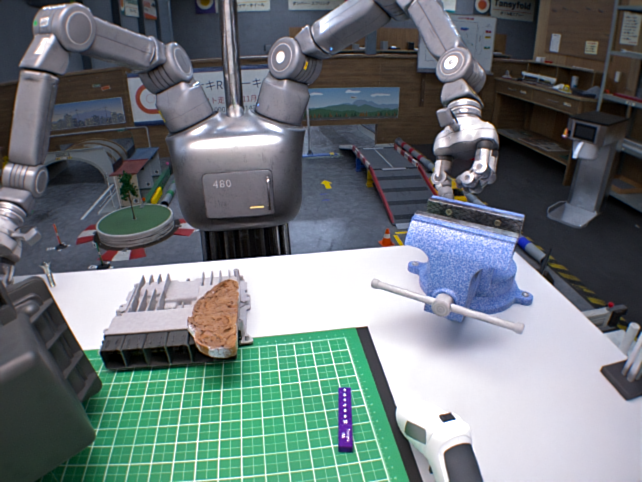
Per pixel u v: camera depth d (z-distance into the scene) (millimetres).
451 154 657
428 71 4130
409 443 435
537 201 3086
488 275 602
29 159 678
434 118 4498
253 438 440
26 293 385
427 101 4395
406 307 662
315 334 601
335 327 620
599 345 559
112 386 503
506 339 584
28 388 287
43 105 669
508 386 503
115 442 426
